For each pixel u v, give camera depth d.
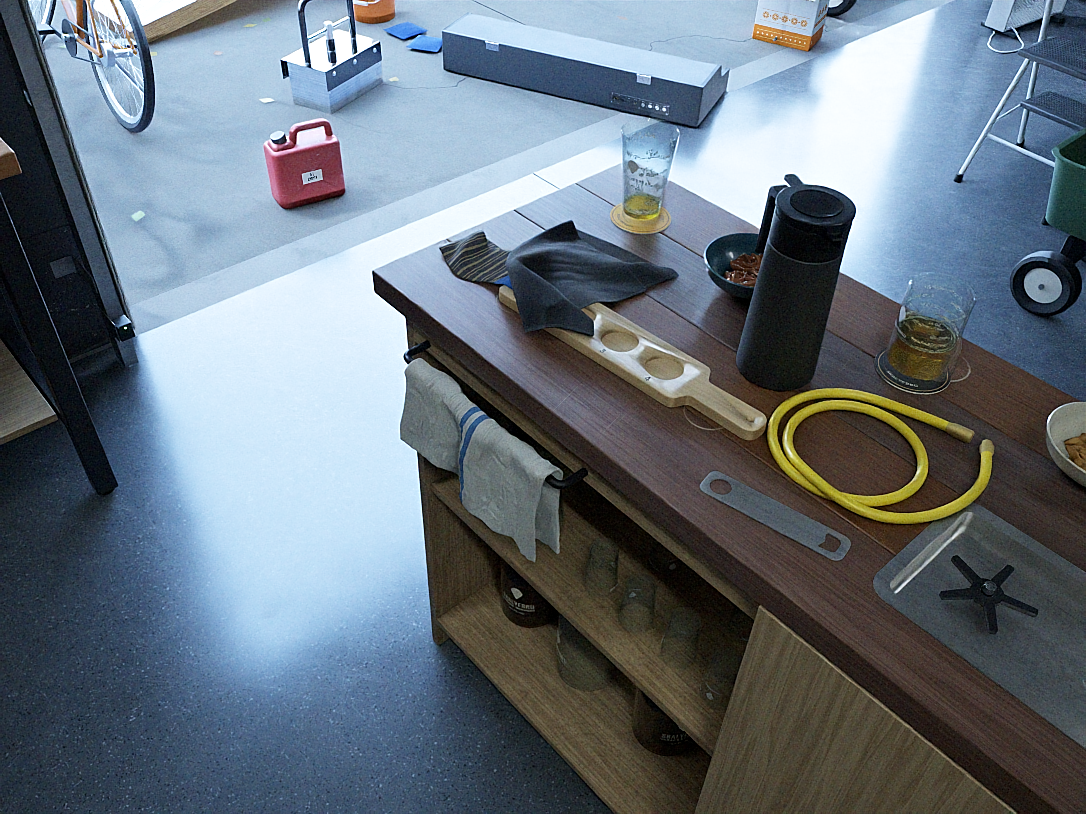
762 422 1.163
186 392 2.563
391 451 2.425
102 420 2.474
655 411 1.198
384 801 1.760
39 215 2.392
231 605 2.066
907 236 3.262
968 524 1.099
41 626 2.012
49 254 2.459
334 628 2.032
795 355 1.192
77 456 2.377
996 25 4.624
